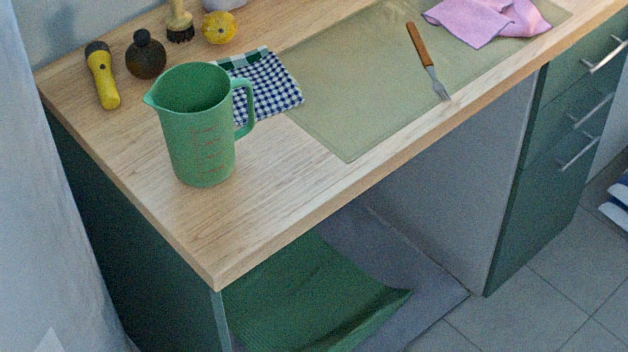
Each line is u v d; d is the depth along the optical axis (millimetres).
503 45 1459
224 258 1134
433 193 2035
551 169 1868
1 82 740
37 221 852
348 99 1357
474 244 2005
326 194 1215
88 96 1372
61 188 949
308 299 2029
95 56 1382
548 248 2222
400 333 1936
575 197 2166
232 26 1423
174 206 1200
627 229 2204
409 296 1936
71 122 1327
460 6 1514
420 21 1507
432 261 2199
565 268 2172
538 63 1462
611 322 2043
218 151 1176
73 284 972
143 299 1594
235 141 1292
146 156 1271
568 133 1811
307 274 2083
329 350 1800
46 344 913
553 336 2022
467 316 2074
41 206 860
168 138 1161
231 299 2018
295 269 2096
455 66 1416
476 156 1817
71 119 1332
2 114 746
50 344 923
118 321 1246
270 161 1262
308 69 1410
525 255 2133
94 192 1440
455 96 1363
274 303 2020
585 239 2241
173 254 1214
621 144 2423
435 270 2056
